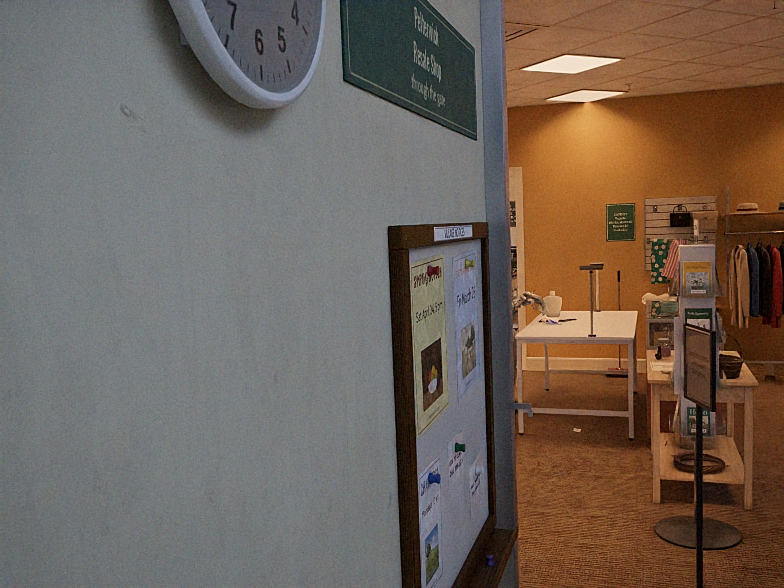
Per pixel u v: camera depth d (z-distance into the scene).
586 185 8.279
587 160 8.250
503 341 1.822
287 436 0.793
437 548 1.319
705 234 7.942
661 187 8.046
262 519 0.739
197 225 0.636
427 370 1.268
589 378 8.098
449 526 1.404
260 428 0.737
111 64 0.534
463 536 1.511
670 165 7.997
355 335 0.982
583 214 8.318
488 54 1.767
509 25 4.883
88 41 0.512
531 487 4.864
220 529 0.666
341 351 0.936
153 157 0.579
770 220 7.757
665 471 4.583
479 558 1.596
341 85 0.944
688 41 5.584
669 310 5.758
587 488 4.806
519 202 8.503
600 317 6.907
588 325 6.423
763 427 6.004
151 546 0.573
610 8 4.618
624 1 4.479
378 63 1.065
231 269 0.688
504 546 1.666
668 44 5.656
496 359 1.832
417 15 1.254
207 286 0.649
